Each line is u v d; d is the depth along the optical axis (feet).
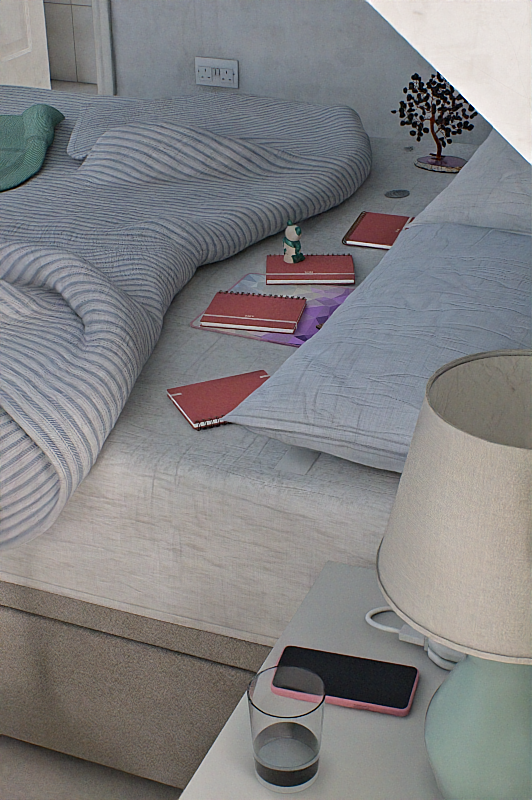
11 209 7.686
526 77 2.213
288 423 5.271
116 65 13.670
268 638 5.667
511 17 2.178
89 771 6.651
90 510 5.712
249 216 7.505
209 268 7.421
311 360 5.420
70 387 5.650
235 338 6.606
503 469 3.212
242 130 9.072
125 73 13.671
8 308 6.302
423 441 3.409
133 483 5.578
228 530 5.473
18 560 6.054
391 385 5.215
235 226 7.432
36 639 6.260
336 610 4.843
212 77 13.284
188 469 5.509
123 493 5.606
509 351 3.658
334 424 5.212
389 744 4.221
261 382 6.099
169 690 6.061
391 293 5.861
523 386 3.740
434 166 8.880
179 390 6.041
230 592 5.630
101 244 7.180
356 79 12.720
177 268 6.883
